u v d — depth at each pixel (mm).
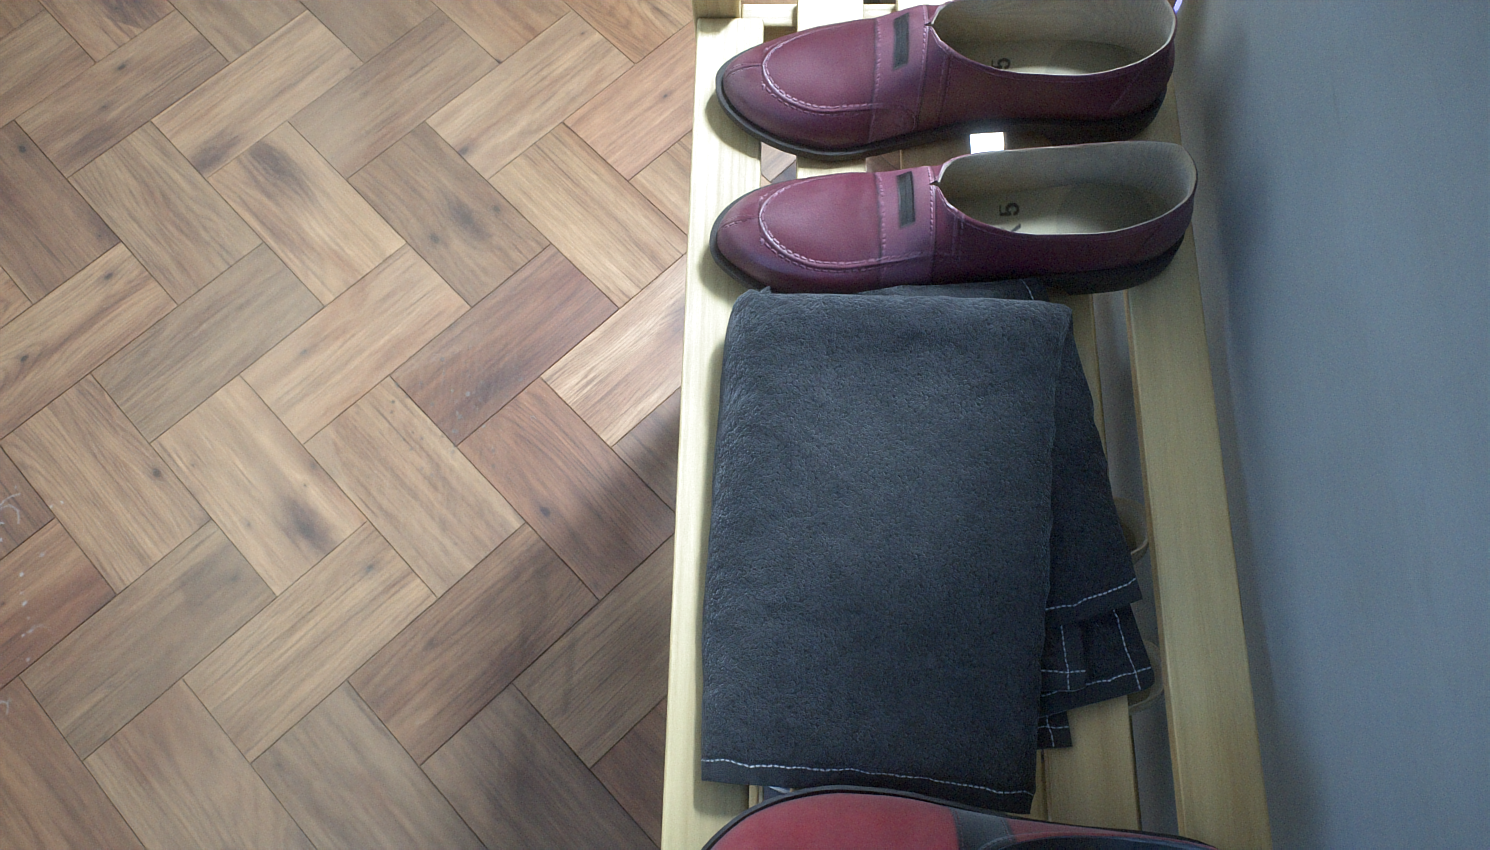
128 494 1246
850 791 575
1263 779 589
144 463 1258
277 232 1356
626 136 1395
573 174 1377
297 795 1135
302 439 1265
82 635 1193
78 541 1229
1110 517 616
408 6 1468
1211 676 607
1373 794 513
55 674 1180
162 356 1303
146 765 1147
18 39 1459
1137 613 860
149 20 1466
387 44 1448
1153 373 668
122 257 1348
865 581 594
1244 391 662
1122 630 612
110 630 1195
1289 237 604
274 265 1341
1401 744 490
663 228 1350
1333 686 551
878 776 578
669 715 605
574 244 1344
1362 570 524
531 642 1184
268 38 1454
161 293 1330
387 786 1136
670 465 1248
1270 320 627
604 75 1426
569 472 1247
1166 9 664
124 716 1164
